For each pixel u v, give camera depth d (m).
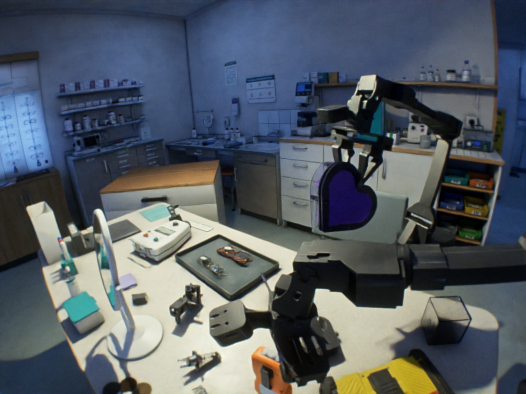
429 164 1.518
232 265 0.799
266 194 2.614
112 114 2.793
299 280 0.260
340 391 0.359
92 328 0.549
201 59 3.421
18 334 1.242
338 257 0.246
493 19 1.231
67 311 0.542
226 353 0.494
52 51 2.238
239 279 0.729
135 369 0.448
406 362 0.384
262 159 2.518
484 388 0.295
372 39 1.947
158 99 3.391
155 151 3.044
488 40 1.321
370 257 0.233
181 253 0.869
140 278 0.759
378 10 1.815
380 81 0.462
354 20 1.986
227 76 3.197
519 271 0.163
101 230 0.407
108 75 2.803
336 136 0.556
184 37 3.473
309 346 0.282
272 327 0.288
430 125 0.624
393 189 1.741
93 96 2.725
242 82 3.068
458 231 1.577
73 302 0.576
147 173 1.900
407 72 1.849
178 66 3.512
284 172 2.376
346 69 2.201
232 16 2.849
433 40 1.614
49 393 0.904
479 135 1.406
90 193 2.522
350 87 2.233
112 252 0.392
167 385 0.417
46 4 1.921
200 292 0.648
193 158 3.997
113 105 2.759
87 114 2.716
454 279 0.196
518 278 0.165
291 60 2.546
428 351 0.417
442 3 1.451
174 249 0.895
